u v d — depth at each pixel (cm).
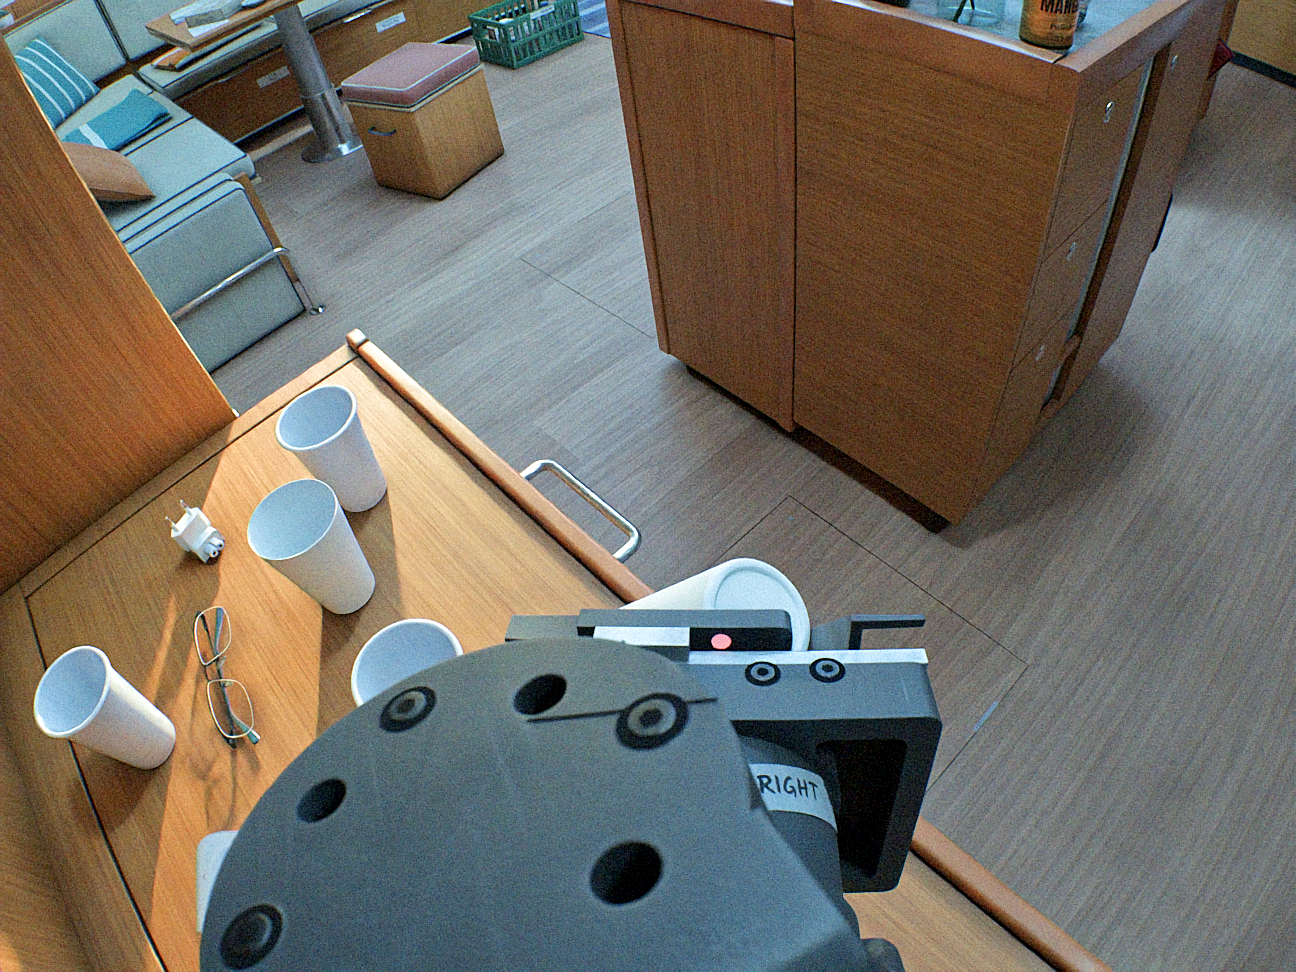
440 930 6.2
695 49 113.5
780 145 113.4
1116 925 99.4
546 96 294.5
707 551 152.8
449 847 7.1
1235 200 208.2
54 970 38.0
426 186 248.9
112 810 49.5
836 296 125.9
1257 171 218.2
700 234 144.3
